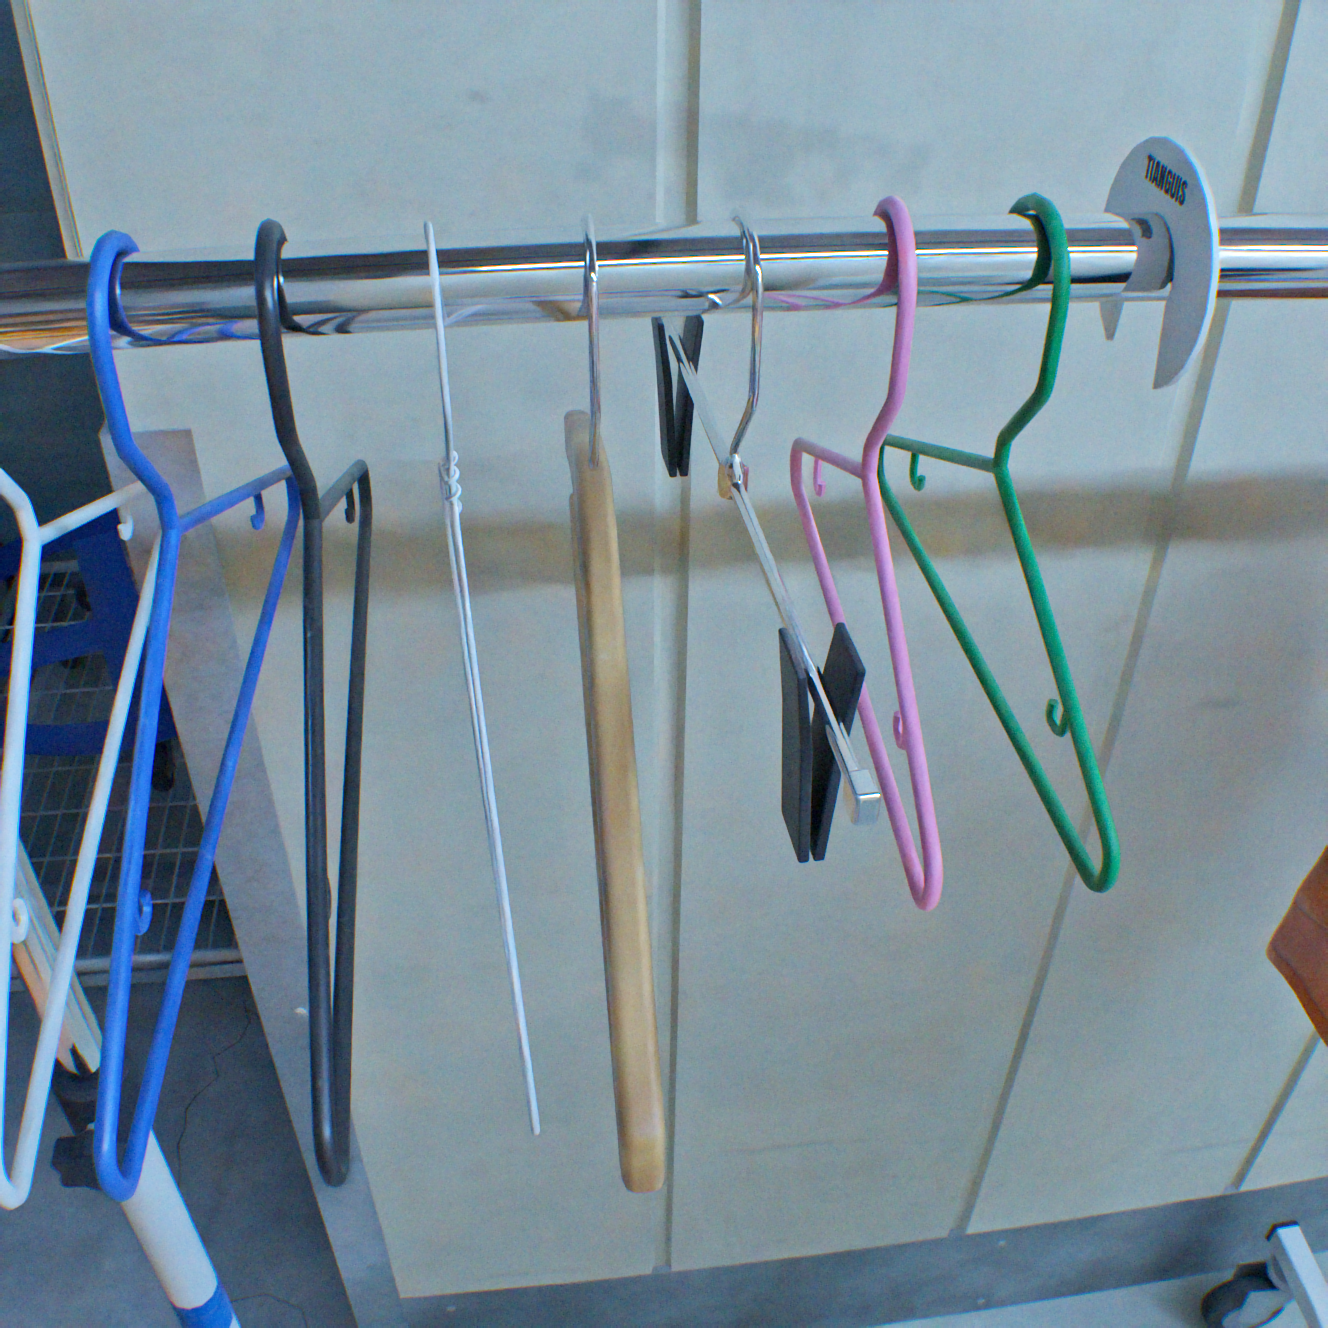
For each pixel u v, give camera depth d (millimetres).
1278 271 460
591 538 473
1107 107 703
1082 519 870
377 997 1074
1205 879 1113
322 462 779
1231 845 1090
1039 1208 1426
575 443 536
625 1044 387
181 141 657
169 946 2013
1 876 419
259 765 907
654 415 787
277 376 425
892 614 479
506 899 429
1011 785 1013
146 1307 1559
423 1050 1122
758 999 1133
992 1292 1537
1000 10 666
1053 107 700
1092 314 779
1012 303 463
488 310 437
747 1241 1386
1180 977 1195
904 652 472
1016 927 1118
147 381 734
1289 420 841
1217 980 1206
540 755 937
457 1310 1407
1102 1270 1543
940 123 700
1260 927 1165
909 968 1133
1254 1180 1460
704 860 1021
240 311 425
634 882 409
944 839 1040
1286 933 1067
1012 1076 1261
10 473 2590
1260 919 1158
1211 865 1103
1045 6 667
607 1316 1453
